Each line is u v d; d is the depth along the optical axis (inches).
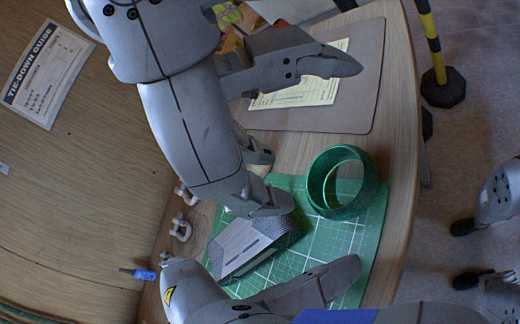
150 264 22.32
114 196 21.10
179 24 2.37
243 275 10.95
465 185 25.31
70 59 17.17
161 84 3.12
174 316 3.38
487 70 25.24
